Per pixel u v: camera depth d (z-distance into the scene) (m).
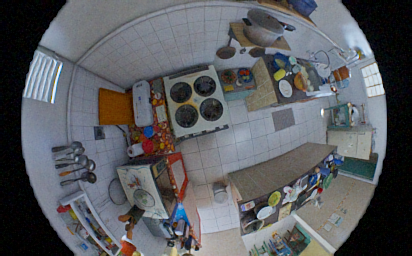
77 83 0.402
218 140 1.793
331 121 1.818
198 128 0.945
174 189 0.937
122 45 0.488
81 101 0.462
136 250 0.414
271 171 1.365
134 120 1.067
